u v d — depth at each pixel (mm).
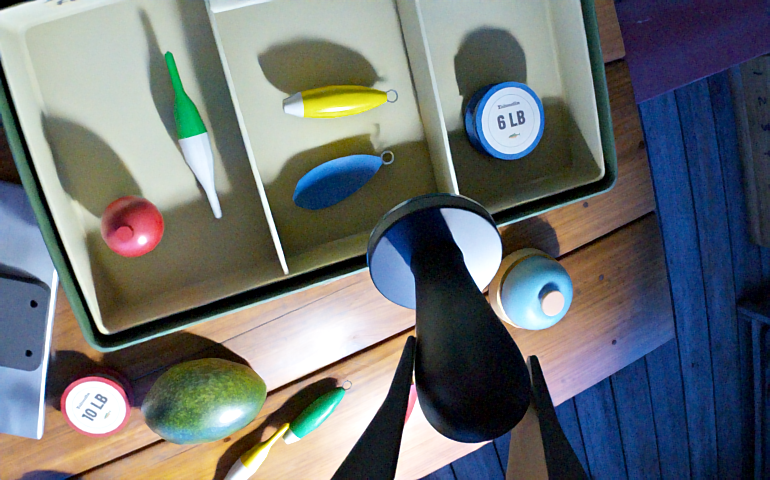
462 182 379
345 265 337
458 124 368
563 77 380
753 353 1639
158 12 297
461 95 364
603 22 456
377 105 336
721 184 1512
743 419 1811
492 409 152
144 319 301
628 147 493
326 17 327
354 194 357
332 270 333
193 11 303
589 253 505
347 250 341
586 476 143
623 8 781
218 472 441
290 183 343
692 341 1618
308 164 344
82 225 309
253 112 327
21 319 349
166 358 407
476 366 154
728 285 1616
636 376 1572
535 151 391
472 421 154
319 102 317
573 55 361
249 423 440
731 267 1602
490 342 161
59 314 375
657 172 1426
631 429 1621
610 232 513
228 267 343
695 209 1500
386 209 366
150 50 301
